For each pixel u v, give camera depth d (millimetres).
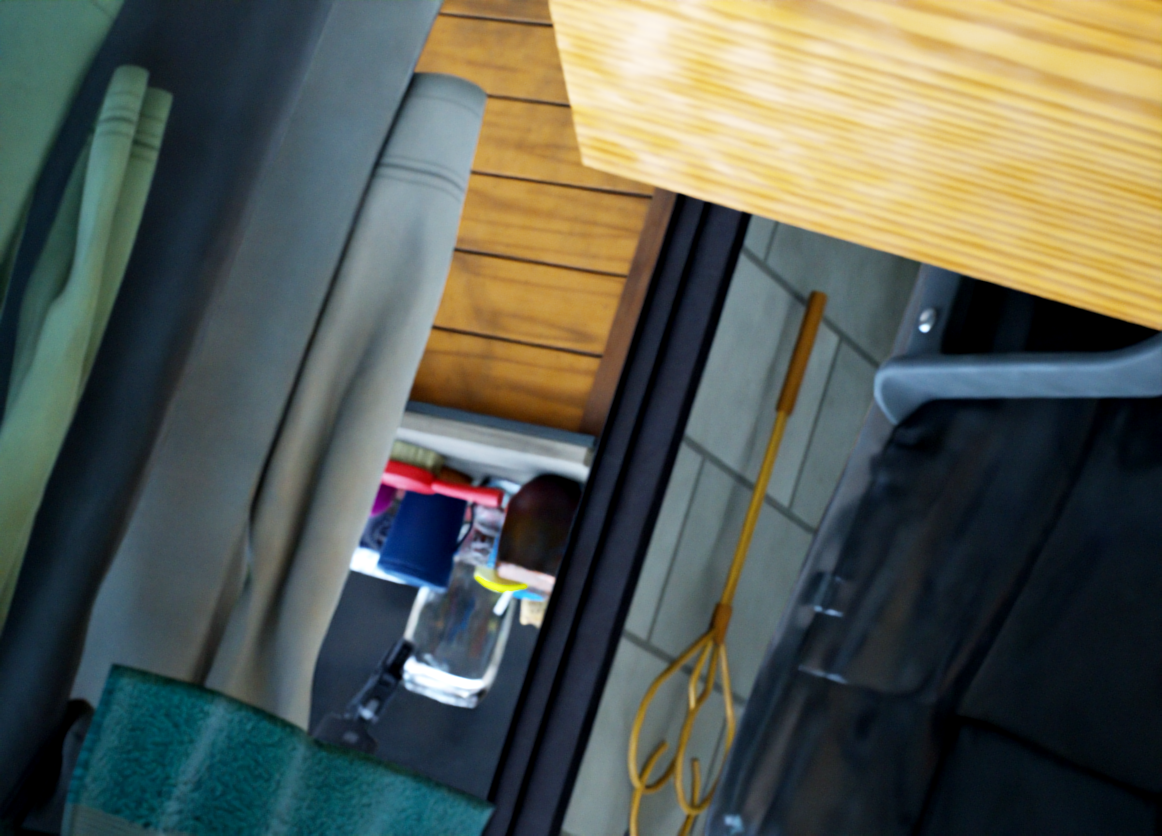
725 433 2993
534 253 3205
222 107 1559
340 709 4912
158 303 1535
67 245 1444
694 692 2959
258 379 1638
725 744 3038
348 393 1627
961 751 2166
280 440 1615
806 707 2091
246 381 1642
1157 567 2231
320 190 1661
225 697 1329
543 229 3210
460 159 1655
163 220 1557
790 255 3049
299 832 1405
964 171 1270
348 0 1699
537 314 3177
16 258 1594
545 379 3144
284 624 1587
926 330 2106
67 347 1395
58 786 1467
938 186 1301
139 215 1444
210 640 1627
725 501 3014
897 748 2110
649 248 3128
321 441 1622
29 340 1426
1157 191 1218
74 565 1496
